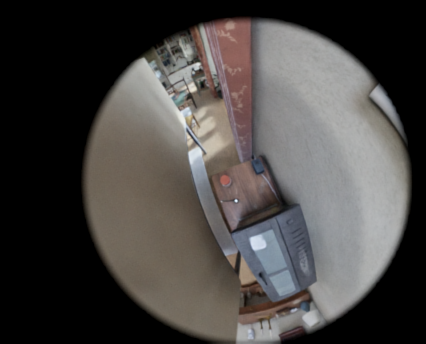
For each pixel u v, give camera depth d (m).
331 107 0.130
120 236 0.072
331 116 0.146
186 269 0.219
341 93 0.082
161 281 0.100
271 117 0.435
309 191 0.392
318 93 0.136
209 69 1.047
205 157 1.632
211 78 1.303
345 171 0.174
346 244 0.179
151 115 0.272
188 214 0.455
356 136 0.105
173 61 1.108
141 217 0.162
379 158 0.066
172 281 0.130
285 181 0.620
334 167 0.212
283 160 0.538
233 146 1.663
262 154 0.856
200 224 0.537
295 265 0.333
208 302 0.165
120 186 0.113
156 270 0.113
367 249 0.089
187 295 0.131
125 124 0.123
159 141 0.351
